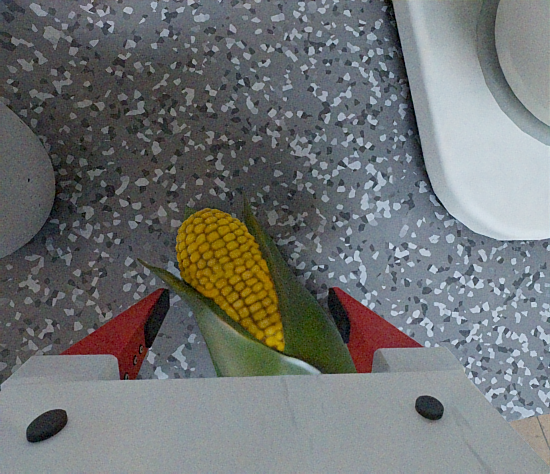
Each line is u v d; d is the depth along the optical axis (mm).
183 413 75
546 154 188
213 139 200
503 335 215
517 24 126
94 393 79
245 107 203
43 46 192
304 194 205
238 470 63
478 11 186
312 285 203
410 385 86
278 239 202
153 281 194
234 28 204
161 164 197
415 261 211
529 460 68
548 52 118
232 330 140
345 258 206
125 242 193
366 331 124
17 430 70
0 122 130
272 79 205
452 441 70
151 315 137
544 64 121
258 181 202
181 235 156
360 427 73
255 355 140
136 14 198
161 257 195
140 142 196
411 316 209
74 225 190
